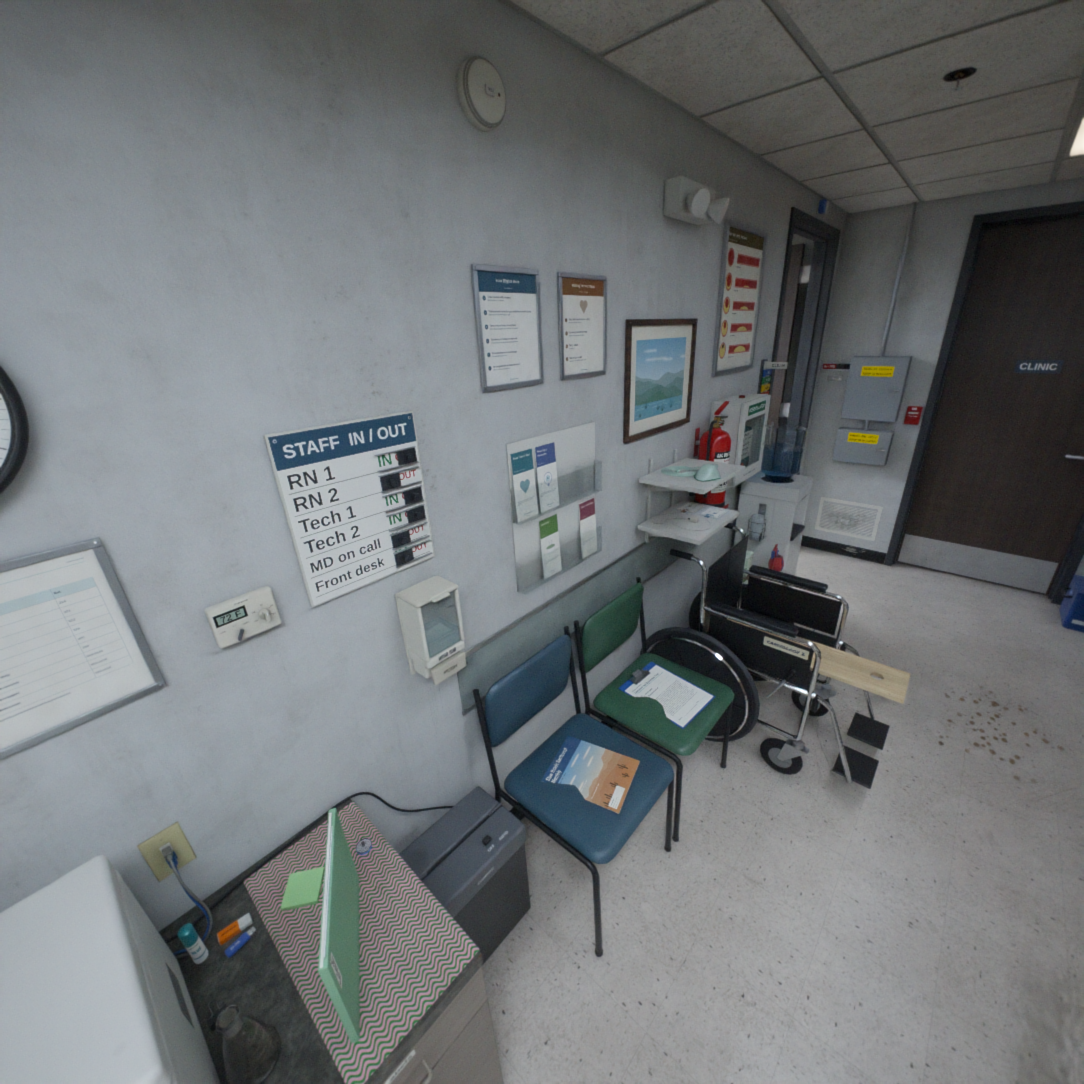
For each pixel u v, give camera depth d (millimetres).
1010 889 1619
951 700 2452
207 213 775
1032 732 2233
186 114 726
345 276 960
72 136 645
